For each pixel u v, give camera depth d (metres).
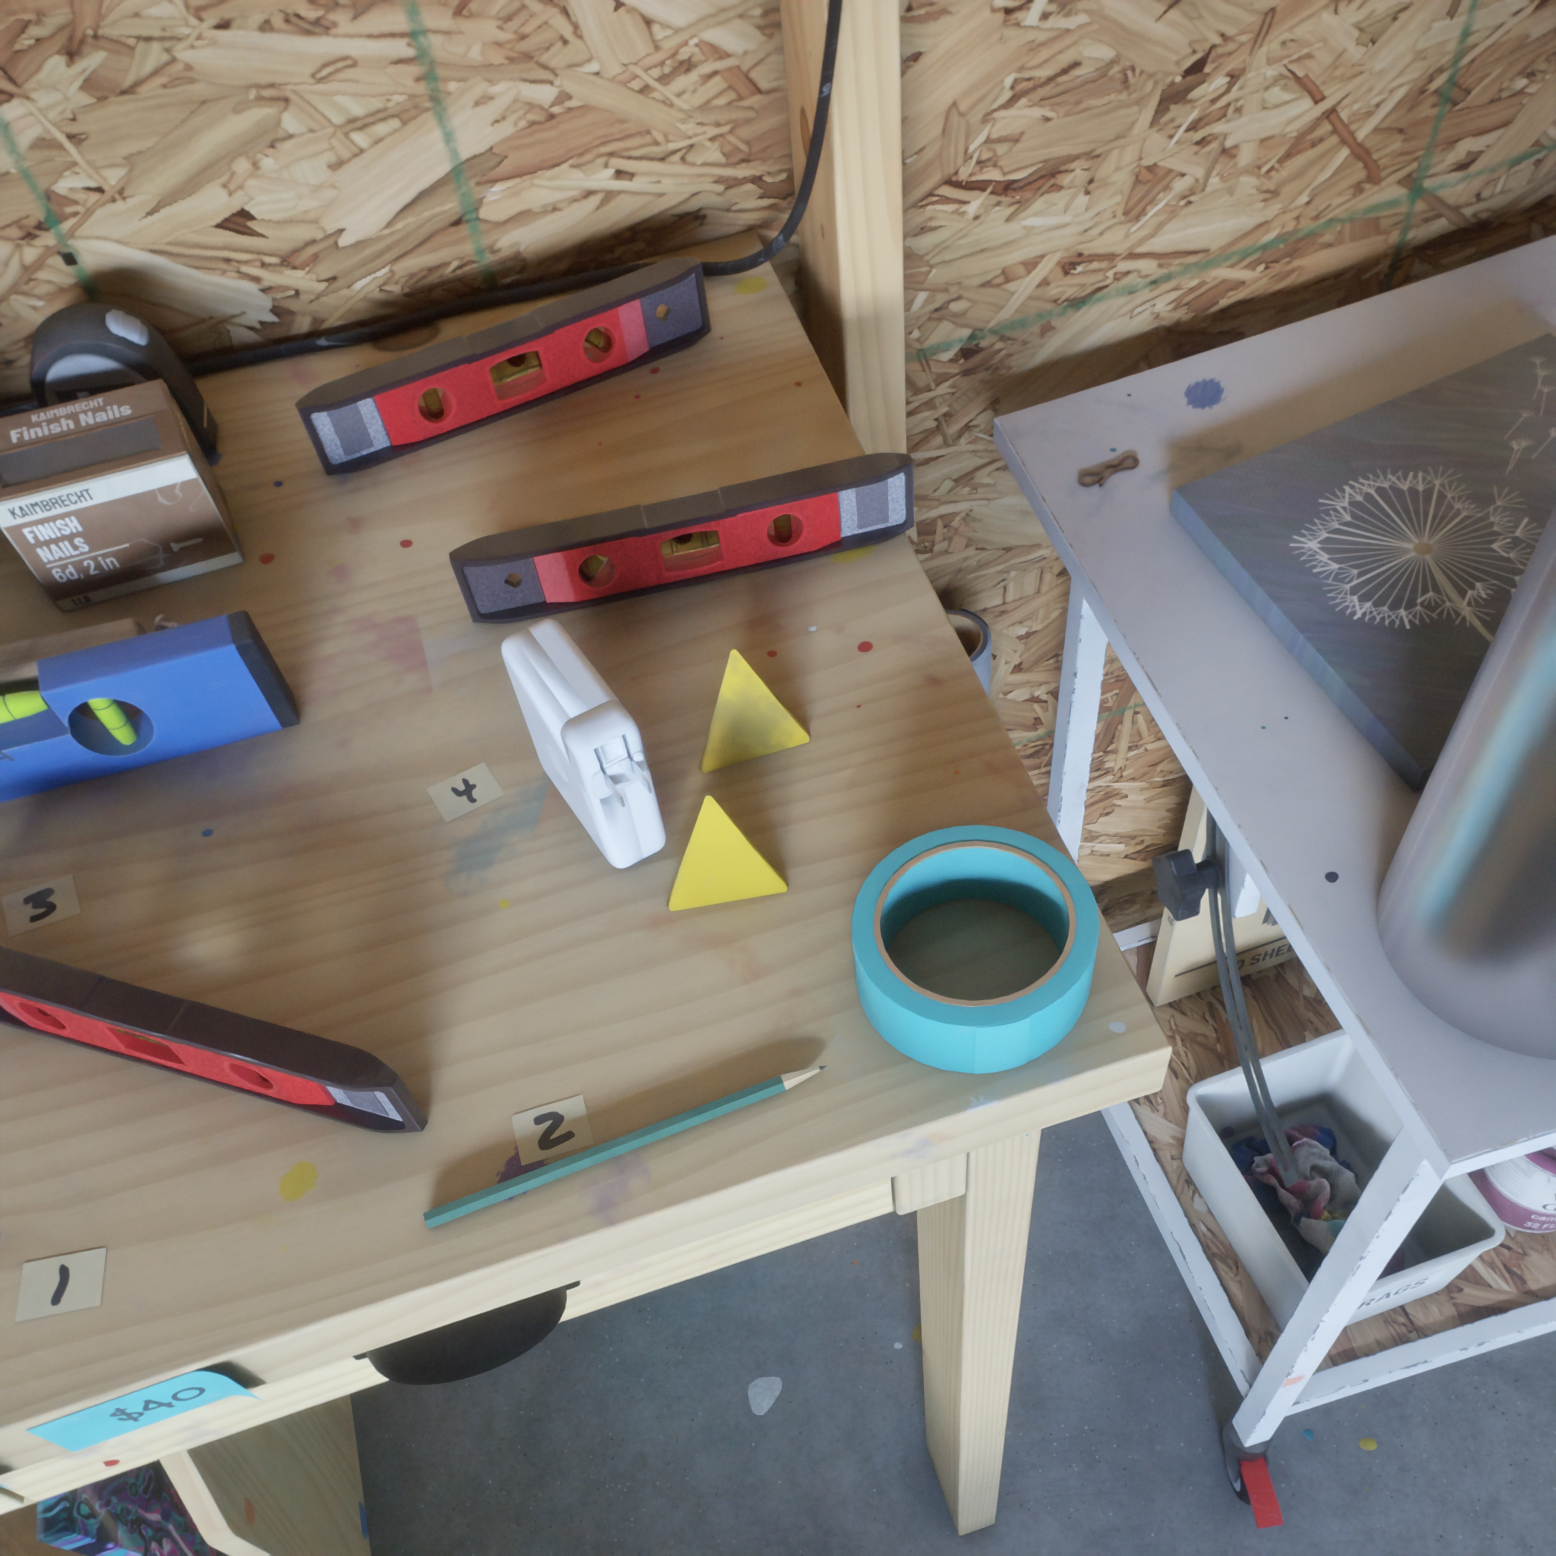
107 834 0.675
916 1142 0.577
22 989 0.585
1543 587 0.554
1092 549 0.897
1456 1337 1.245
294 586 0.752
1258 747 0.808
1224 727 0.818
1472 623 0.816
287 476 0.794
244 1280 0.557
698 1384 1.457
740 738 0.664
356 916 0.642
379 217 0.814
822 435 0.783
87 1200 0.580
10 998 0.595
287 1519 1.166
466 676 0.712
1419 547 0.848
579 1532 1.393
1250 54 0.898
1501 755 0.598
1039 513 0.932
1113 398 0.964
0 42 0.717
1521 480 0.867
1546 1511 1.345
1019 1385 1.432
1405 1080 0.698
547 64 0.782
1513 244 1.069
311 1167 0.580
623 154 0.826
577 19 0.771
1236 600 0.865
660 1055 0.594
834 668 0.698
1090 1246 1.501
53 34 0.720
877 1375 1.448
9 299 0.798
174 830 0.674
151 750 0.689
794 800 0.658
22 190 0.763
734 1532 1.382
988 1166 0.702
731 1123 0.575
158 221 0.788
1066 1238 1.507
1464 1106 0.689
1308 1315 1.046
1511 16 0.937
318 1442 1.291
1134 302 1.000
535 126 0.802
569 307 0.787
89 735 0.685
